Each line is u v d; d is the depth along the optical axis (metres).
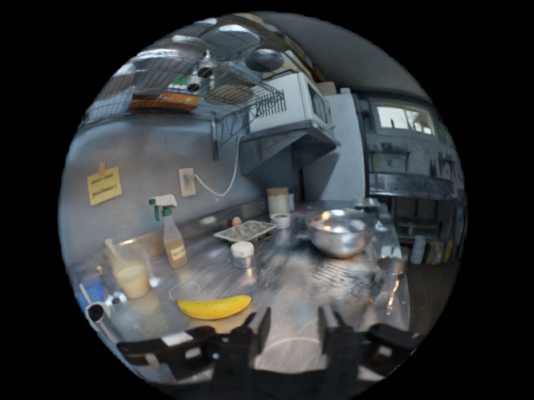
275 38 0.629
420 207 1.330
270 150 0.787
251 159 0.865
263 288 0.359
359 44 0.571
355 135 1.130
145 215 0.515
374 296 0.208
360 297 0.274
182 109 0.572
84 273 0.252
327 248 0.412
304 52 1.022
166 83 0.317
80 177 0.263
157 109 0.477
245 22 0.398
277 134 0.742
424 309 0.722
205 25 0.224
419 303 0.842
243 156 0.890
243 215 0.888
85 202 0.299
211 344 0.063
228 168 0.837
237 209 0.851
